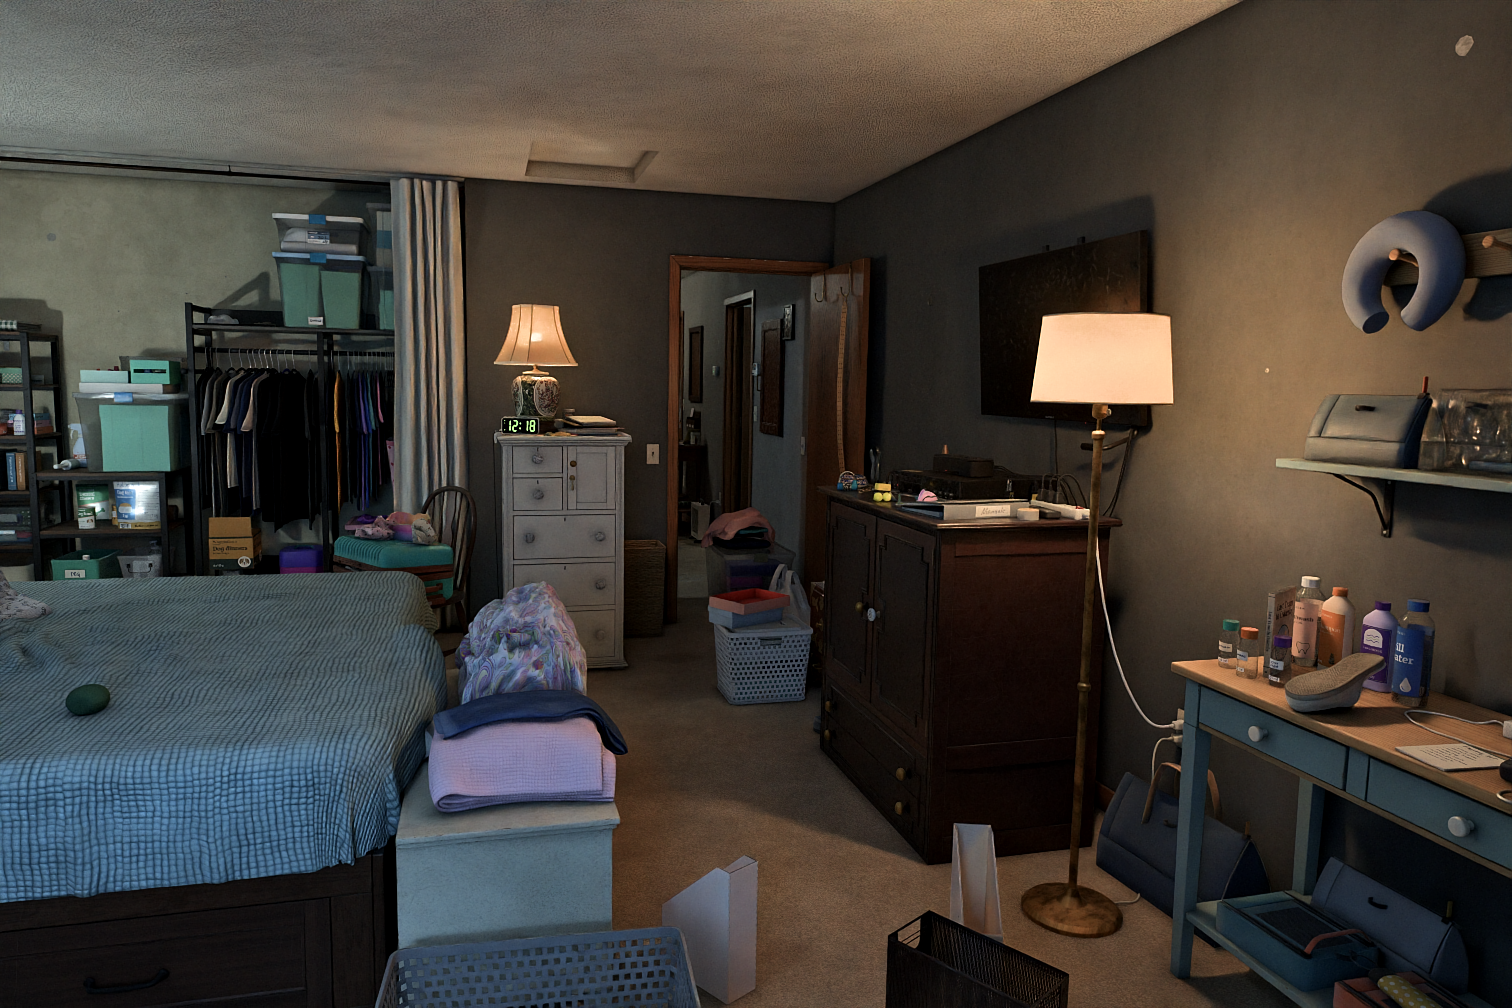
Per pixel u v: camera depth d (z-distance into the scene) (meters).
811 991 2.312
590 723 2.306
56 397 5.395
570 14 2.897
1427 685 2.036
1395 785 1.810
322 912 2.074
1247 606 2.708
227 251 5.590
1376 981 1.950
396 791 2.137
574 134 4.306
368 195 5.744
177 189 5.493
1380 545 2.305
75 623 2.947
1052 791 3.022
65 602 3.214
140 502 5.130
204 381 5.230
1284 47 2.563
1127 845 2.835
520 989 1.968
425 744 2.377
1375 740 1.842
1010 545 2.884
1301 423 2.523
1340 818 2.421
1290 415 2.557
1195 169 2.886
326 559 5.464
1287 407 2.566
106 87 3.729
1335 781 1.938
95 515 5.134
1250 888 2.540
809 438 5.877
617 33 3.047
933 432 4.573
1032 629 2.941
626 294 5.553
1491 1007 2.019
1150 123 3.076
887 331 5.076
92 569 5.084
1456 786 1.667
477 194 5.294
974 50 3.139
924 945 2.191
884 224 5.099
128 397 5.006
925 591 2.920
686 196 5.578
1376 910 2.169
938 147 4.414
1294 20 2.531
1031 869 2.921
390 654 2.658
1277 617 2.234
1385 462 2.101
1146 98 3.093
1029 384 3.600
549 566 4.736
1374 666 2.024
